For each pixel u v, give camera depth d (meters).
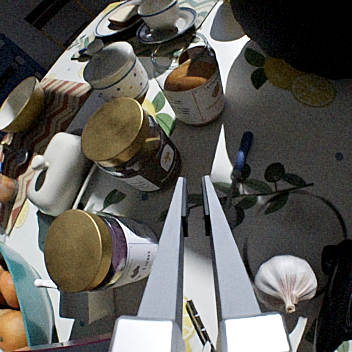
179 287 0.061
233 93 0.269
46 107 0.420
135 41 0.395
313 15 0.146
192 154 0.255
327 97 0.222
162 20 0.318
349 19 0.138
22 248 0.297
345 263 0.129
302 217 0.188
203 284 0.196
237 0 0.199
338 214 0.176
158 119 0.293
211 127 0.260
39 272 0.268
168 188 0.249
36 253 0.282
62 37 1.397
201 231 0.217
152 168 0.188
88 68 0.274
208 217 0.086
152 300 0.051
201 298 0.191
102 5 1.279
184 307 0.193
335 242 0.168
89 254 0.131
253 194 0.213
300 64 0.199
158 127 0.223
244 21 0.206
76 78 0.427
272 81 0.256
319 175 0.196
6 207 0.346
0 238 0.329
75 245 0.137
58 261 0.137
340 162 0.192
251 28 0.206
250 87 0.263
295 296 0.129
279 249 0.185
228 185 0.226
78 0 1.284
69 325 0.221
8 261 0.199
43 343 0.173
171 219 0.082
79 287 0.124
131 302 0.211
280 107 0.239
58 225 0.149
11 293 0.198
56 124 0.376
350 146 0.193
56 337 0.220
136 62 0.282
